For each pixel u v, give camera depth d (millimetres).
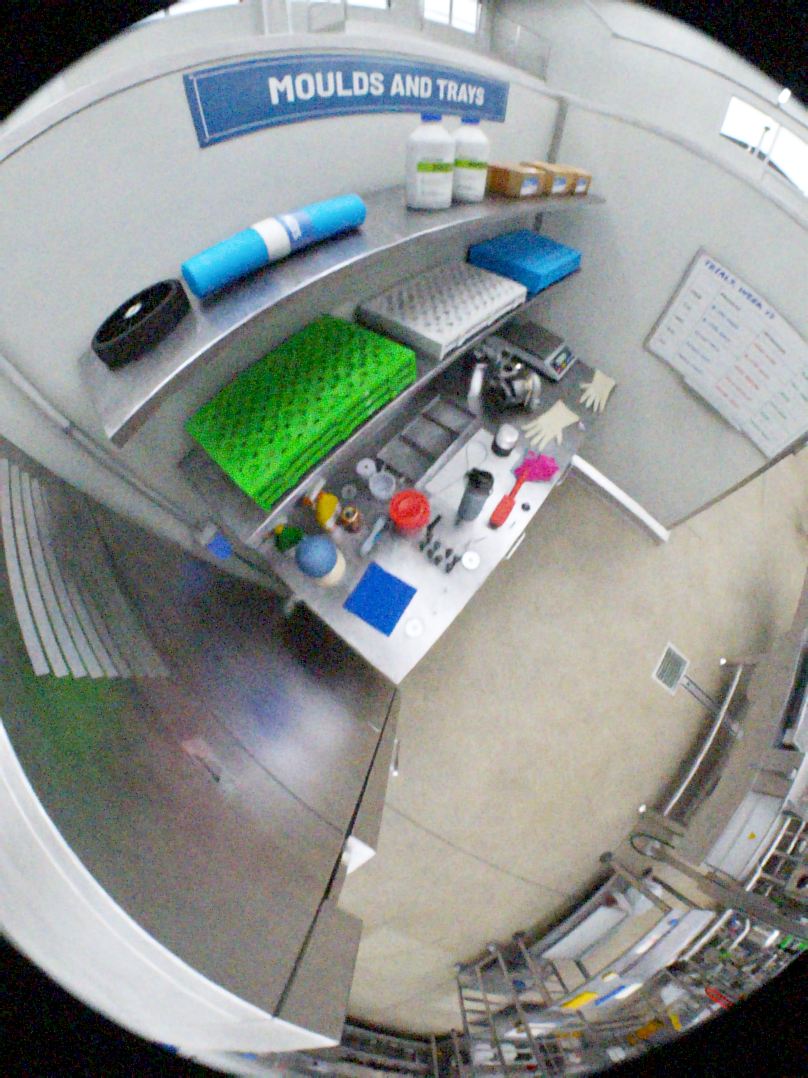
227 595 797
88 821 76
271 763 318
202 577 733
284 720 455
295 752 386
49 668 143
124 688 218
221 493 646
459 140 336
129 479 553
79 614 227
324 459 673
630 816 1400
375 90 247
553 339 1444
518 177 466
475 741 1678
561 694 1766
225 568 1122
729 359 899
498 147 564
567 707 1735
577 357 1574
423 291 814
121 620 295
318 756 423
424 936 1078
